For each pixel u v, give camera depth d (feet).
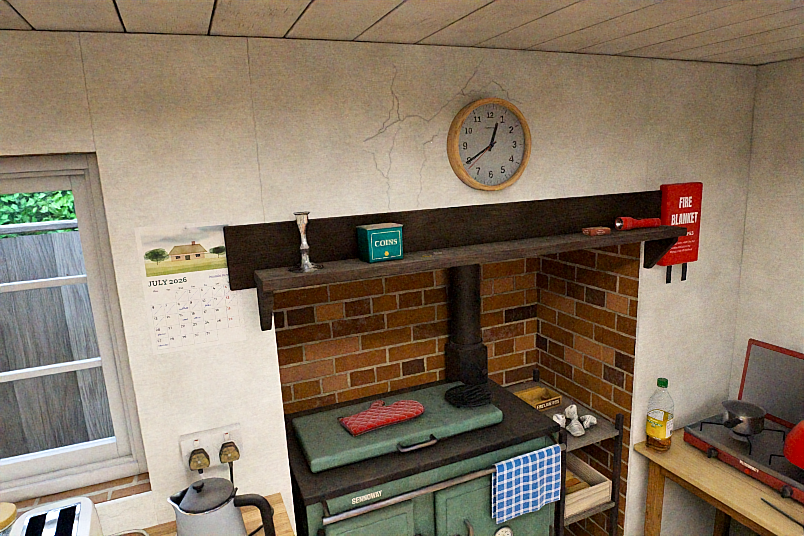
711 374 6.909
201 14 3.321
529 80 5.003
